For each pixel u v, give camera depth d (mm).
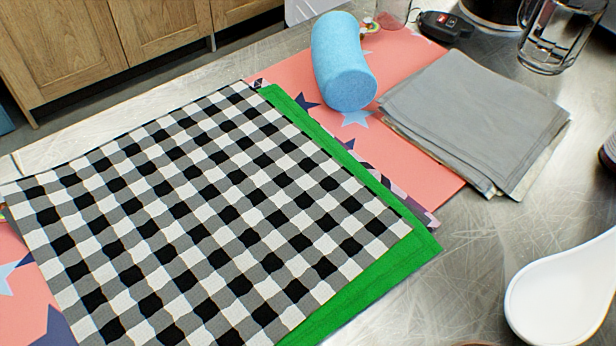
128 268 293
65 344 264
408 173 361
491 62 470
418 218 330
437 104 404
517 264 315
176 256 300
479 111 401
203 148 364
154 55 1762
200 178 344
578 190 361
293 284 290
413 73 426
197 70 442
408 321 285
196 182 341
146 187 336
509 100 412
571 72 464
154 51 1750
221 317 274
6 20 1335
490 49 486
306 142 373
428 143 374
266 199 333
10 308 276
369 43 478
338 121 397
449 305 293
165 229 313
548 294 295
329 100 391
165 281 288
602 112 425
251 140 372
